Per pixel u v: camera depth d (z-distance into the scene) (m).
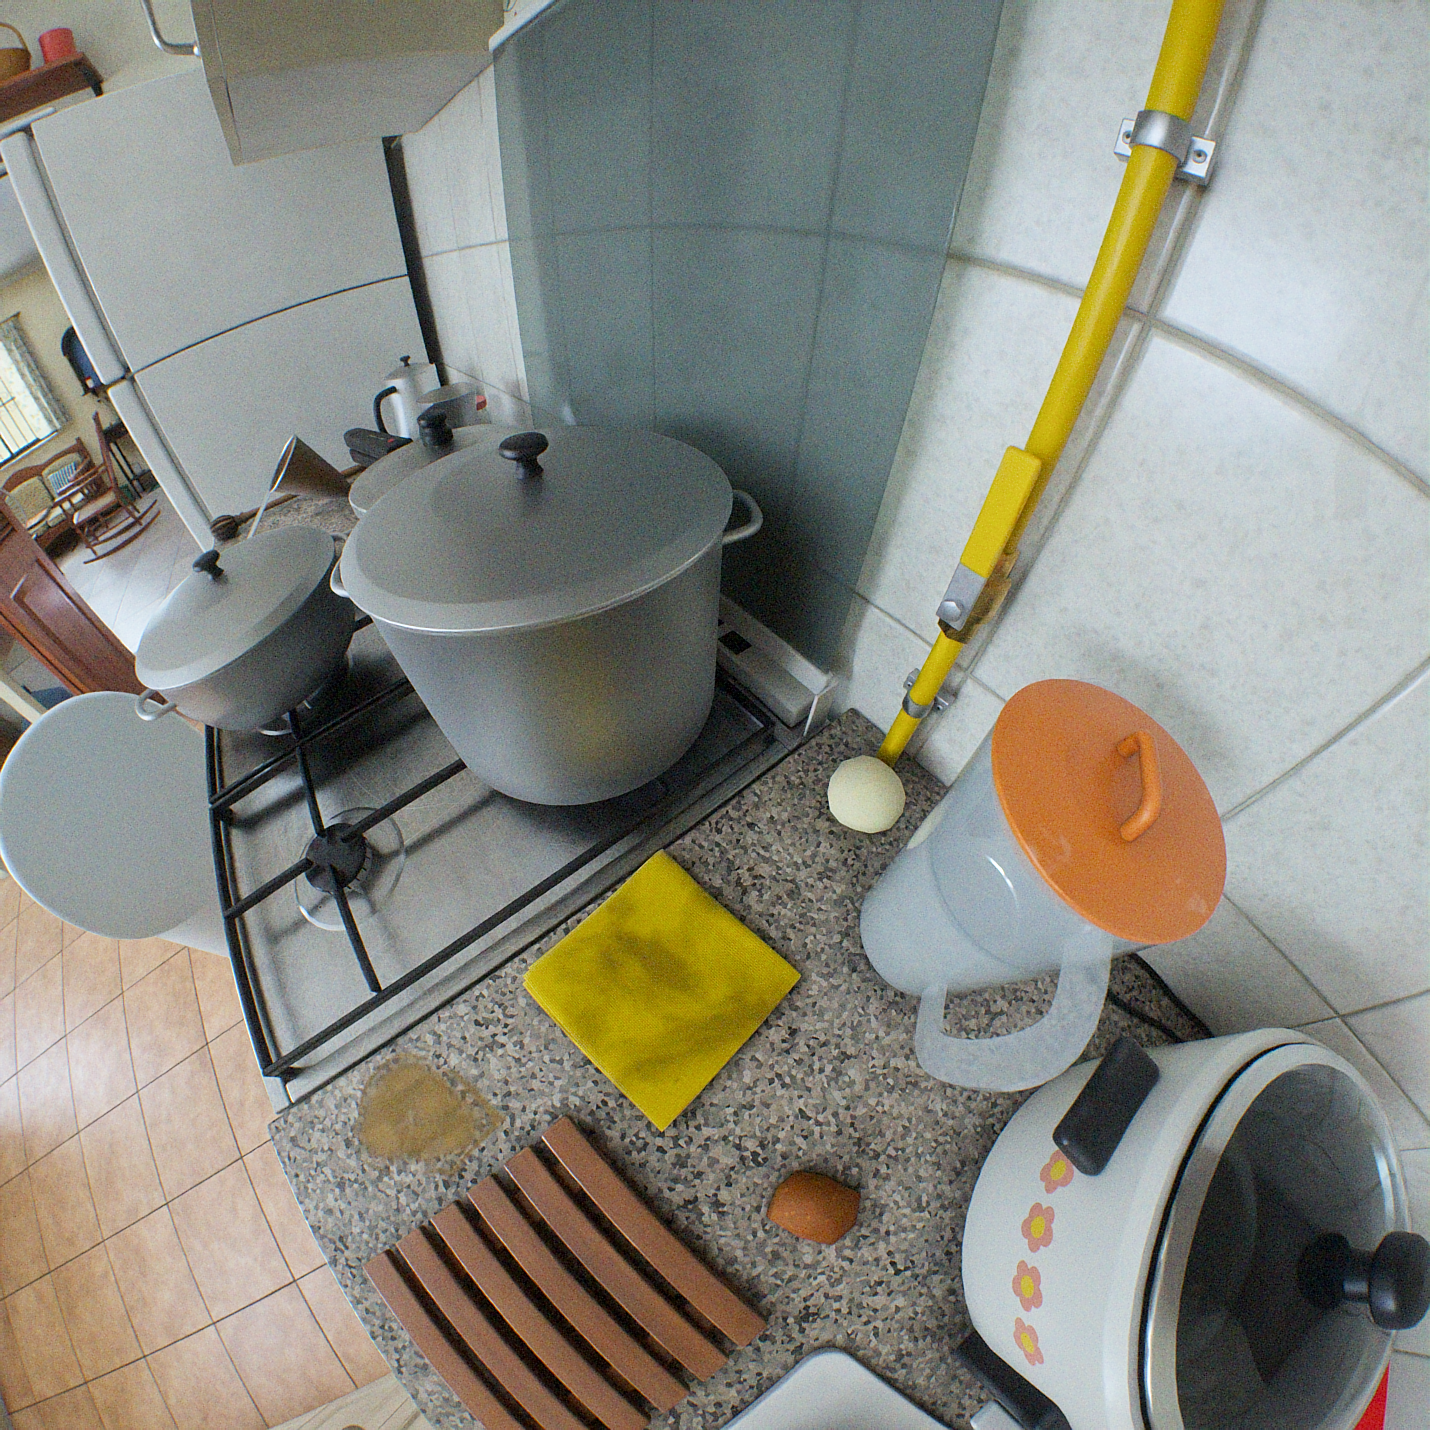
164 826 0.527
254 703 0.346
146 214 0.292
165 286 0.394
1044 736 0.178
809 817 0.394
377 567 0.224
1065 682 0.200
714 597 0.316
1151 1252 0.095
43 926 0.816
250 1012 0.245
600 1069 0.267
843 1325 0.176
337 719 0.409
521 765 0.311
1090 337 0.143
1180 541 0.184
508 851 0.379
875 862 0.372
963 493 0.272
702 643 0.323
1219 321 0.118
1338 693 0.144
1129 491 0.194
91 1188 0.446
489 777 0.342
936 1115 0.258
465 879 0.361
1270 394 0.118
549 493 0.253
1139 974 0.310
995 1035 0.290
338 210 0.516
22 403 1.594
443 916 0.340
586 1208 0.217
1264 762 0.189
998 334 0.199
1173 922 0.131
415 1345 0.143
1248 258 0.094
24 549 0.749
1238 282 0.103
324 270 0.579
